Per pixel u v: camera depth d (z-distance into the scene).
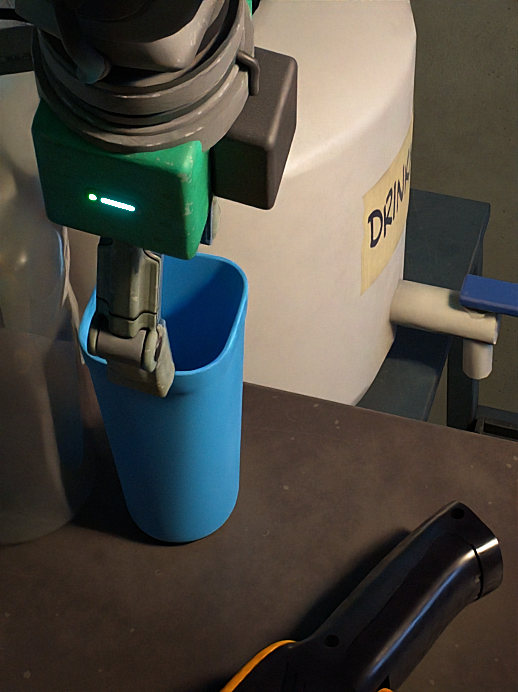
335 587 0.748
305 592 0.746
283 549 0.763
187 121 0.534
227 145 0.552
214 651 0.725
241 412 0.760
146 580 0.752
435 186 1.509
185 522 0.752
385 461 0.797
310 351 1.075
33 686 0.714
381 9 1.075
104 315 0.609
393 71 1.043
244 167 0.559
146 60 0.503
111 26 0.483
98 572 0.755
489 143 1.468
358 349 1.113
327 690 0.666
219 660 0.722
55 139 0.537
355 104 1.017
